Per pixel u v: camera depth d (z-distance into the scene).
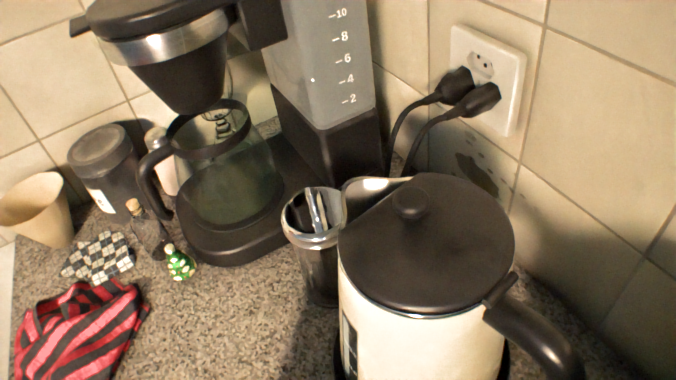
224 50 0.433
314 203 0.407
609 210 0.341
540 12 0.318
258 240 0.527
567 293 0.438
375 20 0.551
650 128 0.276
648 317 0.344
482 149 0.472
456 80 0.398
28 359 0.449
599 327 0.410
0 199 0.602
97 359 0.438
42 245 0.622
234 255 0.522
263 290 0.519
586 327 0.426
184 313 0.506
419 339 0.259
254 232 0.534
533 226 0.447
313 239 0.400
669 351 0.336
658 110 0.265
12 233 0.642
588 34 0.289
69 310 0.489
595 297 0.399
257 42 0.426
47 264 0.591
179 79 0.407
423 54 0.492
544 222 0.428
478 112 0.387
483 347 0.284
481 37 0.371
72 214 0.666
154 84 0.412
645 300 0.340
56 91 0.564
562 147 0.362
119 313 0.491
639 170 0.298
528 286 0.474
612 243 0.352
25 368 0.445
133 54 0.363
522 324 0.236
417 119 0.572
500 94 0.380
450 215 0.280
